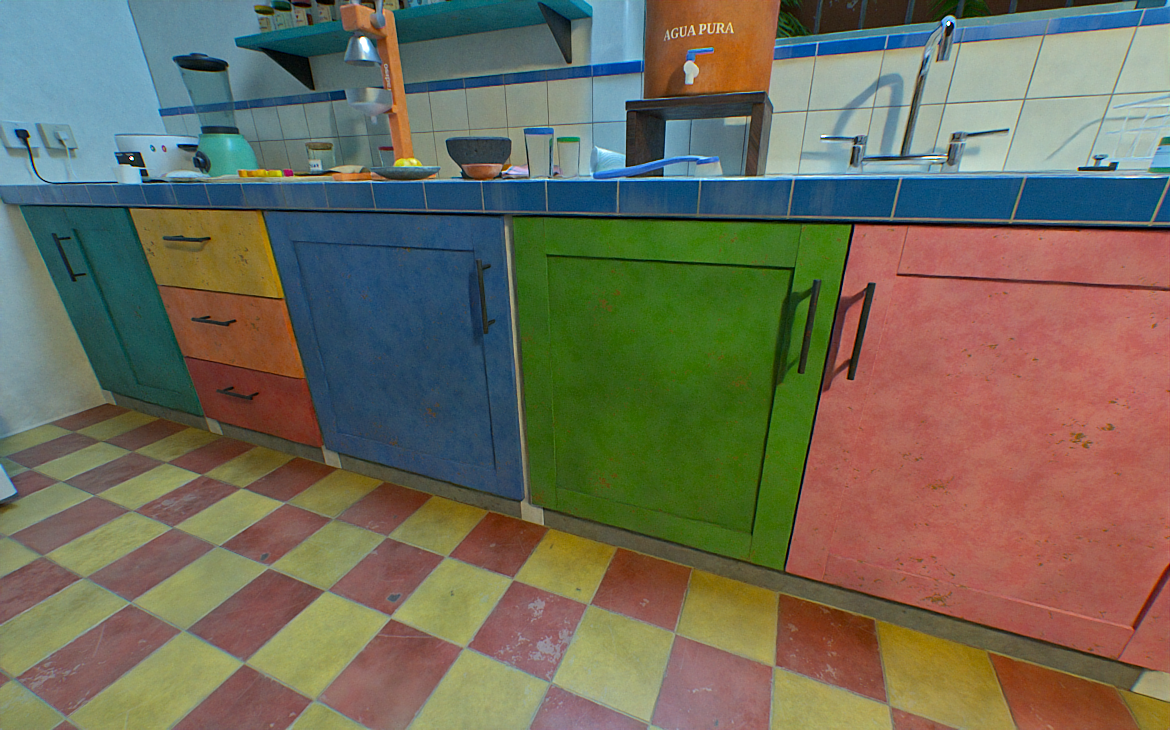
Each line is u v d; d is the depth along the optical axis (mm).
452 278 1142
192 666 981
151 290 1638
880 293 804
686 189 850
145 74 2104
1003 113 1108
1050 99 1071
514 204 988
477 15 1330
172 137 1794
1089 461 785
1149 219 641
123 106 2052
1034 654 954
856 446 922
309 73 1784
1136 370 719
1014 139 1117
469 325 1175
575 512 1259
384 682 944
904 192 732
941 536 923
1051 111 1077
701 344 966
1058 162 1103
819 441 938
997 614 929
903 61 1142
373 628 1057
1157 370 710
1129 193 639
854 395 881
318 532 1344
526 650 1003
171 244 1501
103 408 2090
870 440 907
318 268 1302
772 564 1084
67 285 1851
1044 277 715
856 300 822
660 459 1105
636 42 1432
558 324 1077
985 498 867
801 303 858
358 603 1121
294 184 1198
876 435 900
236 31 1856
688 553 1195
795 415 937
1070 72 1044
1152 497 770
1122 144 1054
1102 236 674
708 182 832
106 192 1511
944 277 769
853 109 1211
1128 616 848
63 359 1991
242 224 1342
